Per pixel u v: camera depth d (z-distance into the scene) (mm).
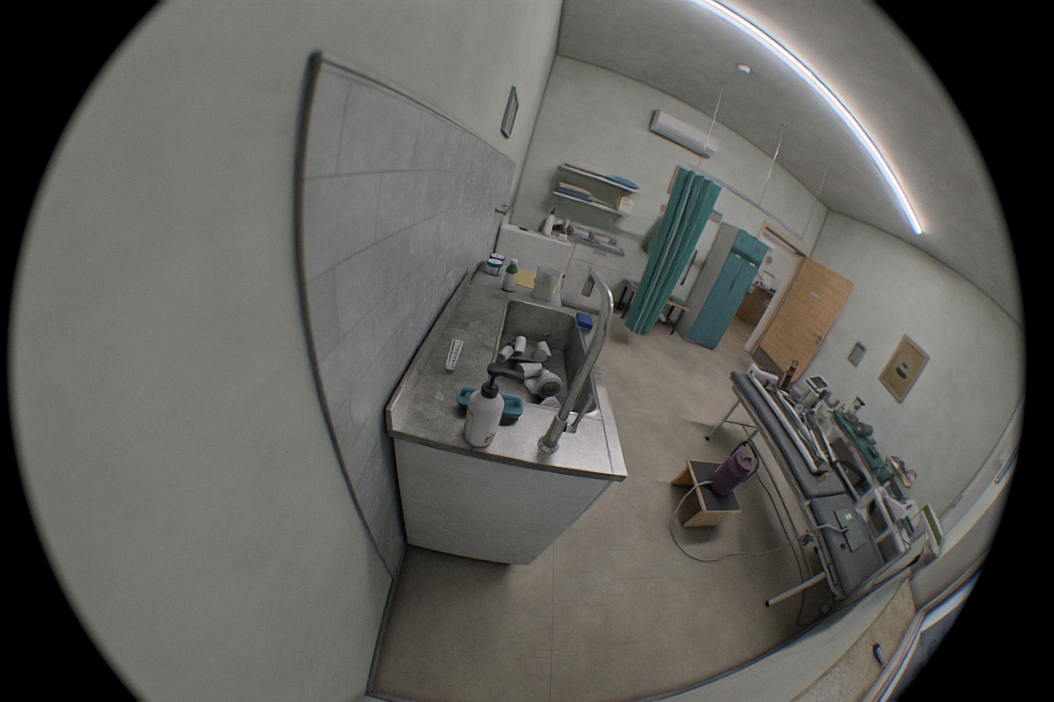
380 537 678
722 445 2210
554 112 2735
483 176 968
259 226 159
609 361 2874
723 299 3463
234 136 96
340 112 179
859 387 2185
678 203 2381
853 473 1733
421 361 738
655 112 2560
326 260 260
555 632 934
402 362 644
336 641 369
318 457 338
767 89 1213
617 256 3265
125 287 58
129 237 52
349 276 319
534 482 686
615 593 1119
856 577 558
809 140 1490
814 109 997
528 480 682
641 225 3468
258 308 187
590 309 3734
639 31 1314
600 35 1589
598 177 2924
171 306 97
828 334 2842
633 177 3116
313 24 87
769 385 1959
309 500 316
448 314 967
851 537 766
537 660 817
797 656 413
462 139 568
